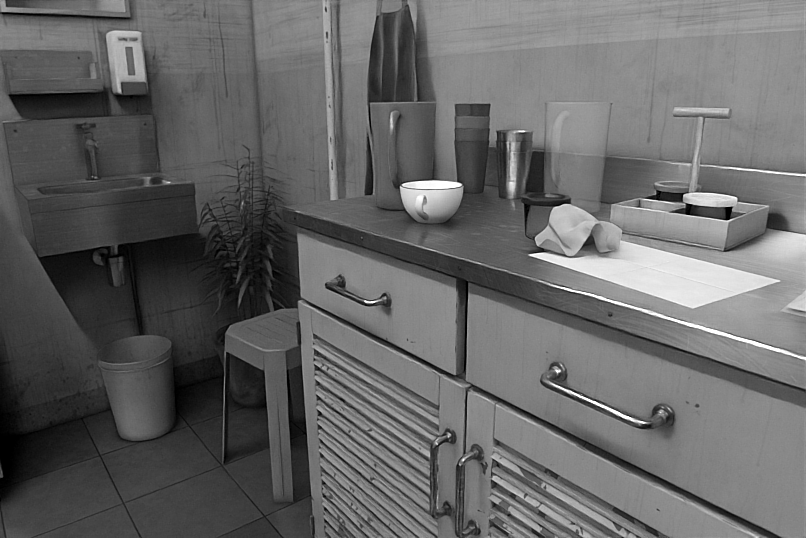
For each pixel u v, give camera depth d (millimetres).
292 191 2154
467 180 1235
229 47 2125
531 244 809
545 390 690
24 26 1711
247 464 1813
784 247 784
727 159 945
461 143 1213
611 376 613
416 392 899
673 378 556
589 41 1101
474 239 840
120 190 1647
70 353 2006
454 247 795
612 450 628
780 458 488
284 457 1615
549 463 706
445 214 933
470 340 778
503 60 1274
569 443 675
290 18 1942
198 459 1837
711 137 958
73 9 1768
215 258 2129
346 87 1761
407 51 1447
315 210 1071
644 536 616
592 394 636
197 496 1661
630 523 634
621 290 612
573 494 686
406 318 883
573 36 1126
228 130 2193
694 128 978
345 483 1155
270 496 1664
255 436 1968
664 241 820
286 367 1574
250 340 1627
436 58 1436
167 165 2080
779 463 489
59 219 1565
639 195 1063
